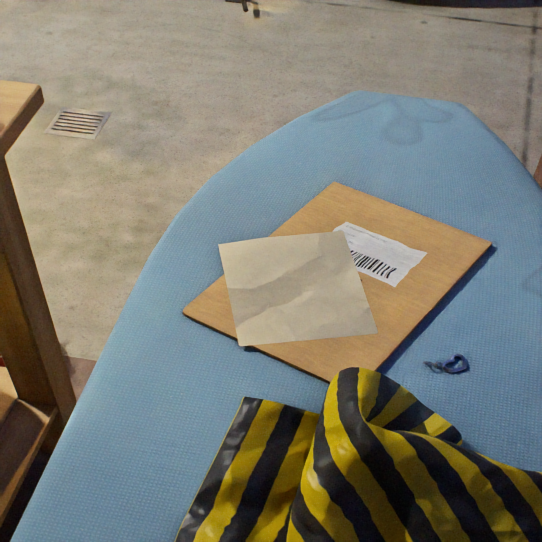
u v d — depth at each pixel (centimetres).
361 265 75.9
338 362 68.7
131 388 67.2
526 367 69.3
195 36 252.3
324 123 90.5
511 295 74.5
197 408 66.0
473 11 265.4
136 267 189.4
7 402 141.8
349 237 78.3
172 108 228.4
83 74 238.3
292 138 88.6
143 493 61.0
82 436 64.2
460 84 238.6
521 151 219.3
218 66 242.0
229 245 77.7
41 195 204.5
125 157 214.4
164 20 258.0
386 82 238.4
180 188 207.1
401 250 77.3
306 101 231.6
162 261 76.5
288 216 80.6
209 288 73.8
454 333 71.5
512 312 73.2
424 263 76.3
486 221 80.8
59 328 177.4
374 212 80.6
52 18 257.9
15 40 249.4
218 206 81.4
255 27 256.2
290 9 263.6
